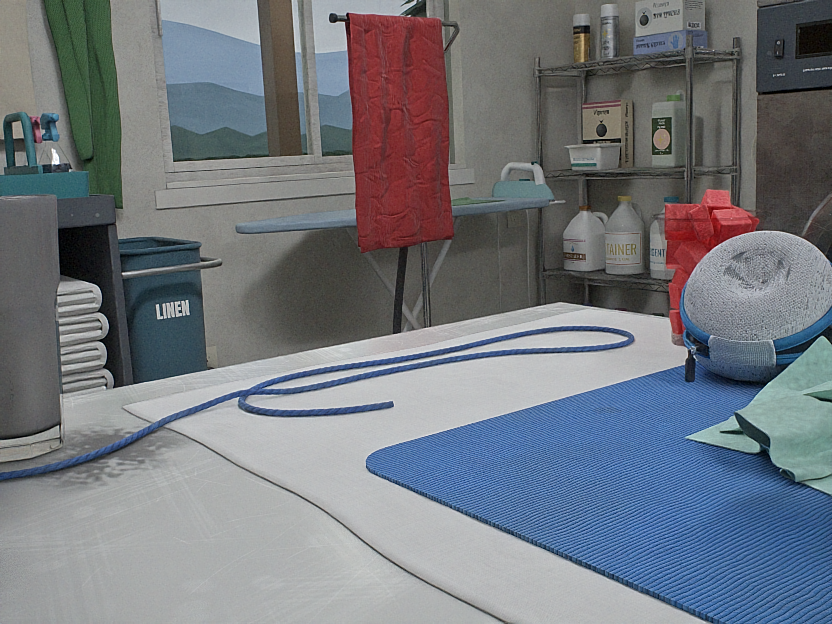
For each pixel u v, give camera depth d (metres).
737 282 0.674
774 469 0.500
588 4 3.800
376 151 2.406
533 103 3.777
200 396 0.718
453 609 0.373
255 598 0.390
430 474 0.517
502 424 0.603
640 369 0.737
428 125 2.484
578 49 3.700
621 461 0.523
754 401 0.611
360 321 3.388
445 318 3.626
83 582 0.413
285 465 0.550
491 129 3.659
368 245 2.424
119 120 2.733
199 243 2.503
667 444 0.548
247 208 3.067
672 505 0.458
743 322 0.646
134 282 2.414
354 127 2.401
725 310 0.656
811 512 0.442
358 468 0.540
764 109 2.278
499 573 0.399
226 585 0.403
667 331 0.873
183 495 0.513
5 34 2.507
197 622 0.373
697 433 0.562
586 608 0.366
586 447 0.550
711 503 0.458
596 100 3.840
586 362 0.769
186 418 0.659
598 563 0.399
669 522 0.438
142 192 2.850
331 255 3.282
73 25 2.620
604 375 0.724
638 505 0.460
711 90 3.404
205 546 0.445
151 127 2.844
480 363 0.784
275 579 0.407
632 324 0.913
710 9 3.359
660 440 0.556
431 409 0.654
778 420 0.502
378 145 2.405
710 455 0.526
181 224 2.936
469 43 3.546
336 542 0.442
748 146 3.318
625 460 0.525
